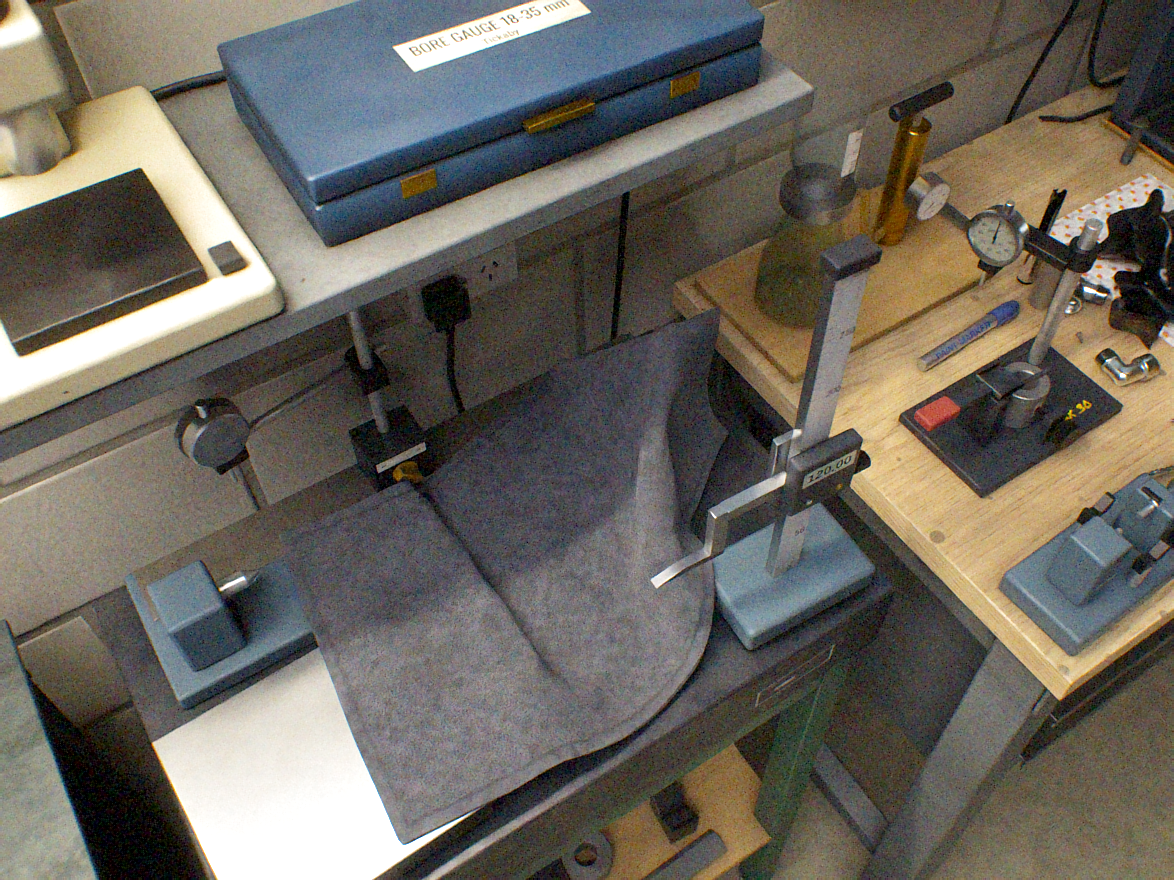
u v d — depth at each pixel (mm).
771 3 1100
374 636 945
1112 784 1821
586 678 953
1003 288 1264
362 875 827
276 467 1147
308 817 855
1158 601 1011
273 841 844
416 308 1055
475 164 725
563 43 753
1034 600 982
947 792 1278
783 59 1163
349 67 738
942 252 1281
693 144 779
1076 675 966
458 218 726
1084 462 1110
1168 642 1372
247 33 816
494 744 883
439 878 865
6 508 985
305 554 1018
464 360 1200
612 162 761
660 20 770
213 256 653
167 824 1503
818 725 1237
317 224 700
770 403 1203
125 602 1020
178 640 905
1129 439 1127
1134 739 1869
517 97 716
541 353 1268
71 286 629
